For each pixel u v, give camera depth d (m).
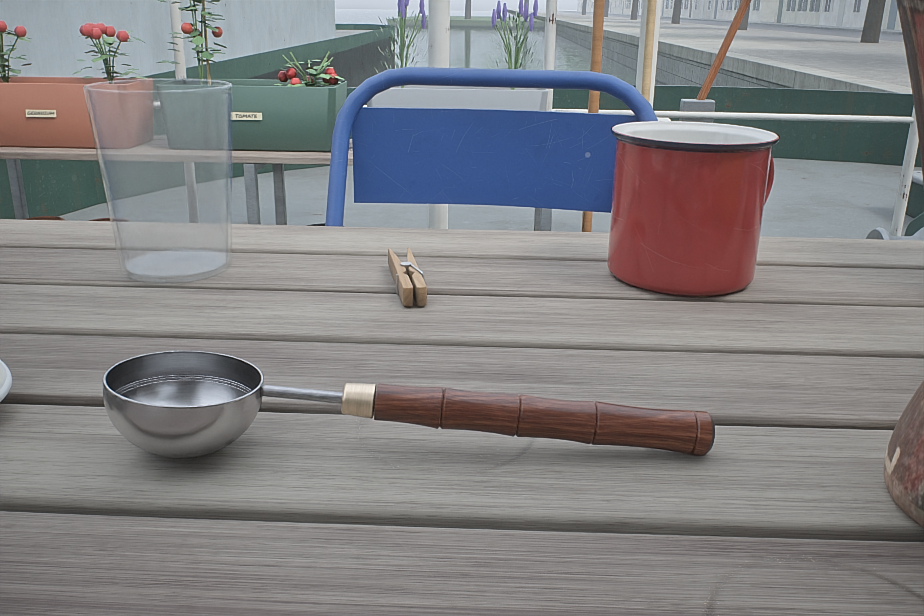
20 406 0.310
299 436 0.292
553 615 0.208
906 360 0.363
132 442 0.262
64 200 3.601
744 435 0.297
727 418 0.312
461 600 0.213
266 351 0.363
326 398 0.275
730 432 0.299
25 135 2.181
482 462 0.277
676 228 0.426
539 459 0.280
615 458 0.281
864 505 0.256
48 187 3.507
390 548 0.233
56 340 0.371
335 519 0.252
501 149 1.058
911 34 0.217
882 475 0.272
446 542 0.236
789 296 0.443
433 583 0.219
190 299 0.425
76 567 0.222
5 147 2.195
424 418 0.273
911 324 0.405
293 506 0.252
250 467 0.272
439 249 0.518
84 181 3.701
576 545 0.235
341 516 0.252
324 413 0.317
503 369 0.348
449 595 0.214
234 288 0.449
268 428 0.297
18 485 0.259
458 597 0.214
